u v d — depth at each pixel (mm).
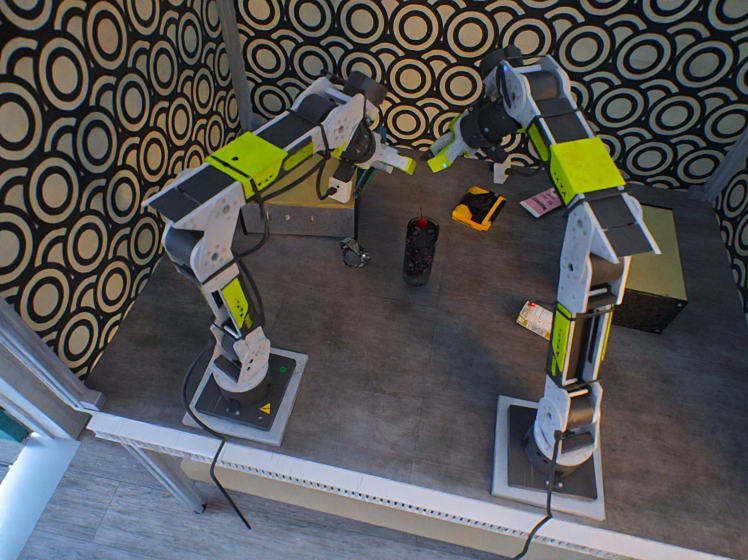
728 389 975
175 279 1108
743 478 871
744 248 1130
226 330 824
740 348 1032
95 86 837
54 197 794
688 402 956
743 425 930
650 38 1059
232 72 1307
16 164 712
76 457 1669
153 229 1089
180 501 1473
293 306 1071
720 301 1105
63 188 809
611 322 1055
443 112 1298
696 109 1152
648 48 1075
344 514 1362
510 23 1096
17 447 1682
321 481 855
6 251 723
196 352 998
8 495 1587
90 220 886
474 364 995
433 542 1538
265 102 1392
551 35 1096
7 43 663
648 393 966
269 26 1219
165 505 1585
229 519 1564
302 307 1070
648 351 1023
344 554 1512
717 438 914
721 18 1003
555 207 1256
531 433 830
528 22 1086
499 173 821
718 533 816
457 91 1244
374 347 1014
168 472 1264
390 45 1191
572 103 663
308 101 686
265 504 1593
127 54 901
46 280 810
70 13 757
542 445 798
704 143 1211
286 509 1586
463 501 840
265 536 1537
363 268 1139
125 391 943
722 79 1091
